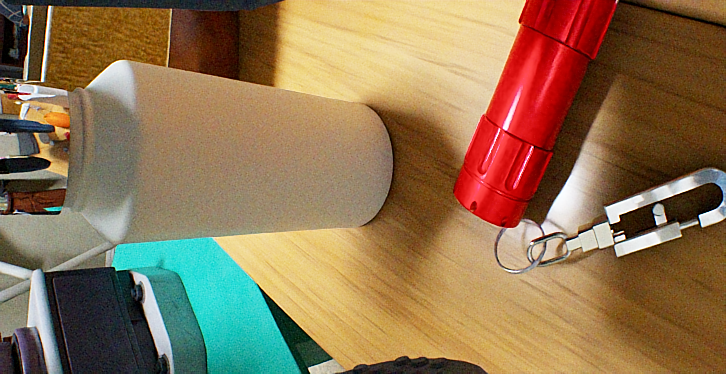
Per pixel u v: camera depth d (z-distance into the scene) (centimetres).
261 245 21.4
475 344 13.9
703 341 9.6
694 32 9.7
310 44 19.1
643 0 10.6
